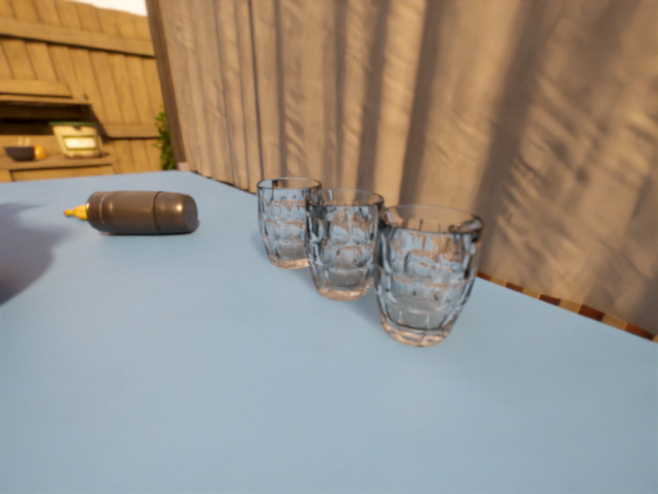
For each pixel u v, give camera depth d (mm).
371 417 212
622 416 216
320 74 587
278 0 613
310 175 680
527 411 218
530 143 346
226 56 827
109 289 371
